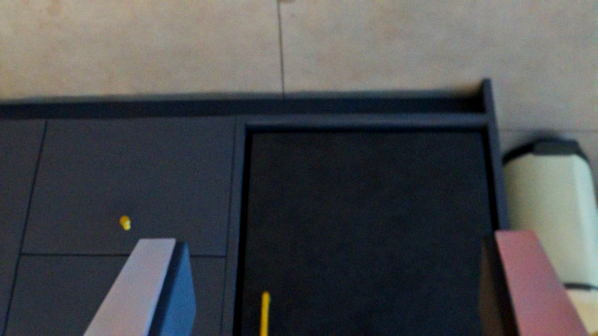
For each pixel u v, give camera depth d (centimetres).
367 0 162.5
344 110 184.9
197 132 179.8
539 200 185.1
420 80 179.3
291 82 184.1
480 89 178.8
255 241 165.4
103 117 193.1
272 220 167.2
